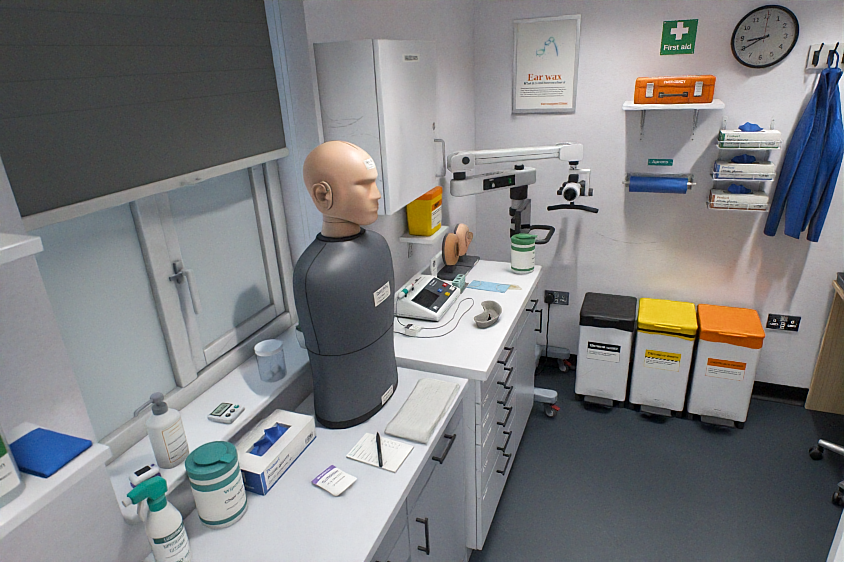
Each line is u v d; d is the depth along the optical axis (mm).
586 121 2841
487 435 1949
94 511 1053
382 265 1503
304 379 1699
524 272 2499
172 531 1083
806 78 2429
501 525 2292
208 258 1535
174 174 1269
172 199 1396
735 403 2739
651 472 2536
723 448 2663
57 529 986
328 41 1631
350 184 1347
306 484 1342
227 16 1380
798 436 2717
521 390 2517
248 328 1700
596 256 3087
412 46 1693
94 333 1222
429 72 1841
